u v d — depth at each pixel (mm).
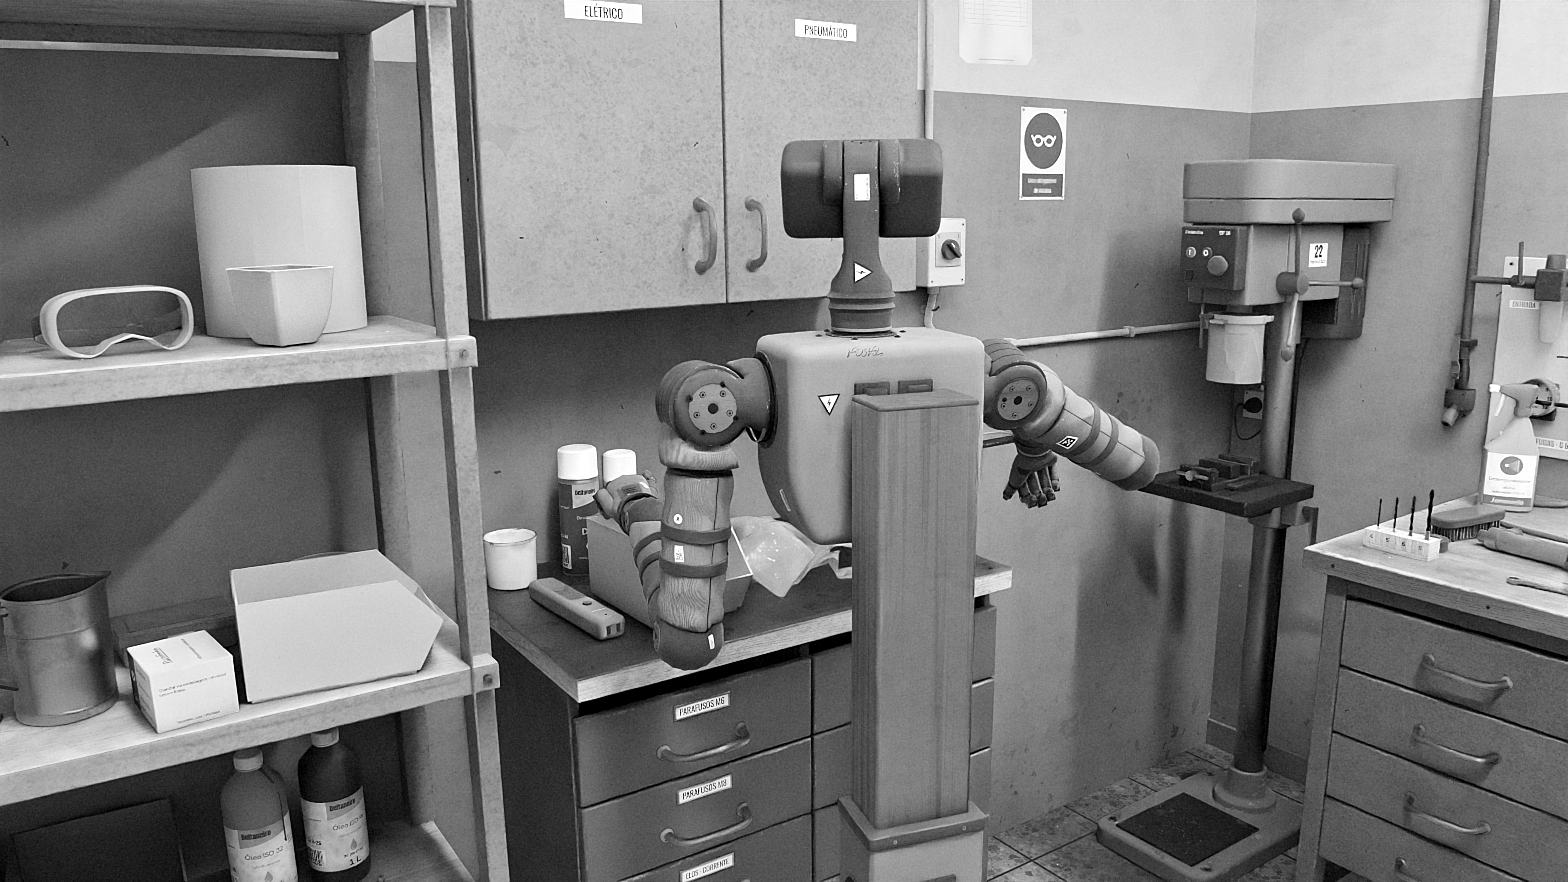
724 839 1665
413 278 1758
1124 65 2561
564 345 1917
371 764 1847
